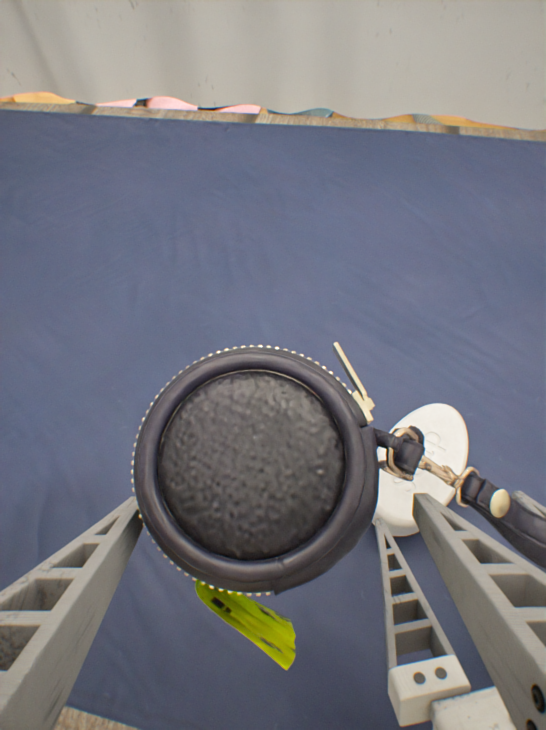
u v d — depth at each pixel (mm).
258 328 406
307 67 561
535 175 500
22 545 314
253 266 448
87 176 549
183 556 107
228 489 108
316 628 277
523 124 548
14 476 342
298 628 277
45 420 367
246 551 107
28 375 393
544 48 484
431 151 535
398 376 370
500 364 370
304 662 267
